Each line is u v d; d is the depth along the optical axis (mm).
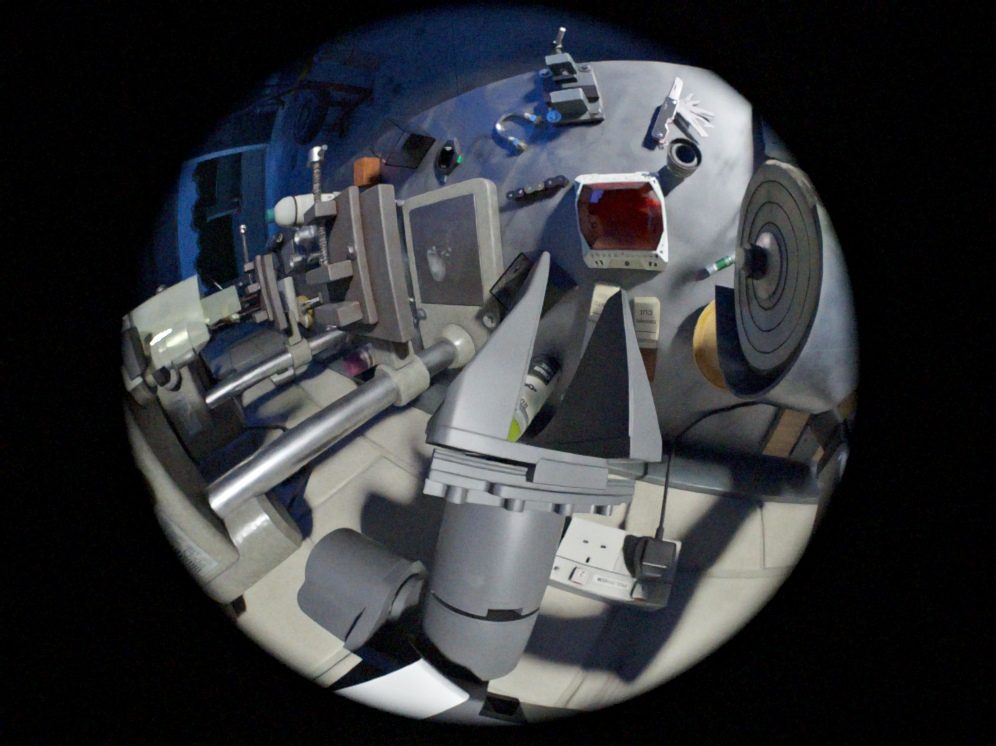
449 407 70
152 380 81
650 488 317
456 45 696
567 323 391
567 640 146
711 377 278
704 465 302
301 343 556
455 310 464
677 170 173
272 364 494
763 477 229
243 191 4209
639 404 90
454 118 309
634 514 284
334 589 76
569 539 239
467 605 70
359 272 248
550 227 337
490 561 78
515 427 302
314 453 254
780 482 201
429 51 771
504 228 374
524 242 368
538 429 452
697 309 271
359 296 264
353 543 105
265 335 1539
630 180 199
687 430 319
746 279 131
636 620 147
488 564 78
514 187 332
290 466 224
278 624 114
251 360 1035
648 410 91
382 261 240
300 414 568
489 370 76
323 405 607
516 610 74
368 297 263
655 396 356
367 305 265
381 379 350
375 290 266
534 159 295
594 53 487
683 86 116
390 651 68
